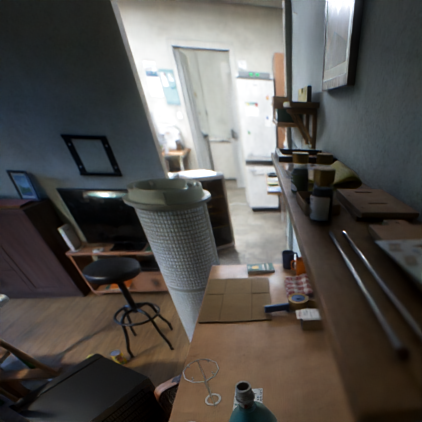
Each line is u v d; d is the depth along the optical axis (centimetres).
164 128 429.3
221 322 119.4
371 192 57.0
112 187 233.3
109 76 185.6
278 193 187.6
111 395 119.9
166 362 206.3
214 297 133.7
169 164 483.9
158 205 130.6
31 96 188.0
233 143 597.6
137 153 218.3
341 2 74.1
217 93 631.9
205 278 169.9
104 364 133.7
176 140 420.4
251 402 59.6
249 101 395.0
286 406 87.5
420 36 44.3
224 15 368.4
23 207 211.7
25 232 219.6
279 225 458.4
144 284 267.4
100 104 195.1
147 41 377.0
